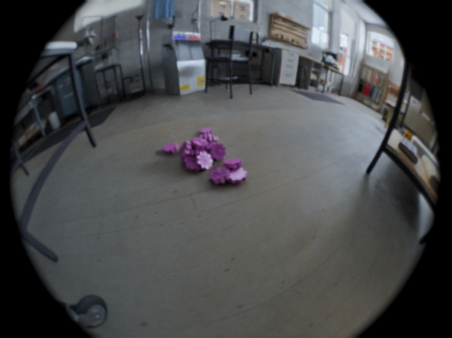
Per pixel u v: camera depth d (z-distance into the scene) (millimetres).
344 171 634
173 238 390
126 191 512
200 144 627
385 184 546
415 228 252
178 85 1548
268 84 2415
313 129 1006
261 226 430
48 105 1176
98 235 349
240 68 2317
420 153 432
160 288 271
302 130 969
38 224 261
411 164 326
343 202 482
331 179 588
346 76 3445
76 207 410
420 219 268
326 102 2004
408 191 470
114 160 661
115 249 329
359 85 3798
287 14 1810
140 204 472
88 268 249
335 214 443
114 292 224
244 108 1247
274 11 1740
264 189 547
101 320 122
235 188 549
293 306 232
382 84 2688
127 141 809
